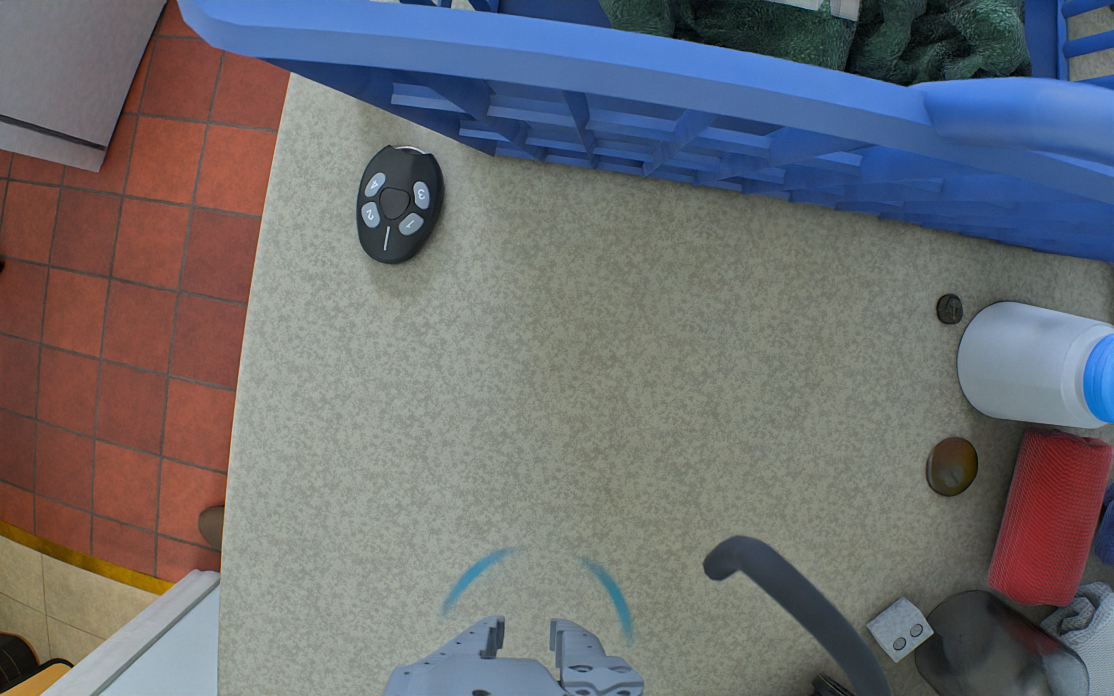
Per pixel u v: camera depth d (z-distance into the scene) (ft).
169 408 4.142
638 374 1.188
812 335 1.192
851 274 1.189
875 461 1.204
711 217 1.180
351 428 1.182
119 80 3.860
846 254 1.187
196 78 4.059
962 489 1.198
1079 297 1.201
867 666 0.302
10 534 4.144
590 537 1.198
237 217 4.103
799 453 1.200
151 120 4.062
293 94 1.156
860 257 1.188
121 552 4.174
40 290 4.089
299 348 1.174
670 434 1.194
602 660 0.619
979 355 1.132
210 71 4.059
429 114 0.765
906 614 1.156
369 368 1.178
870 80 0.390
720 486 1.199
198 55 4.052
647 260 1.181
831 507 1.205
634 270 1.181
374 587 1.195
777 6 1.018
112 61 3.712
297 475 1.183
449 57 0.387
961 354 1.183
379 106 0.629
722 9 1.067
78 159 3.756
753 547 0.301
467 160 1.167
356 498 1.187
